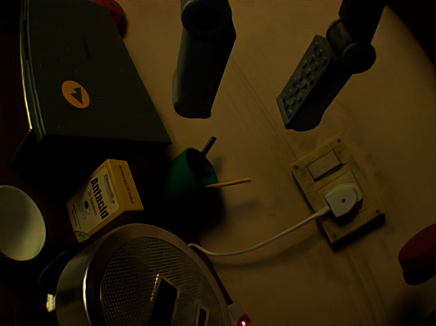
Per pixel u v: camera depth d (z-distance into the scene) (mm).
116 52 469
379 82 425
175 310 181
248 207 527
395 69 411
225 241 548
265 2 500
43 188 338
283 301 503
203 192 469
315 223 478
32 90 283
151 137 424
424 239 258
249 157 524
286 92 113
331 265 467
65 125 294
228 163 541
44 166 356
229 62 534
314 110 104
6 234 250
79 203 341
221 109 544
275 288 509
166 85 593
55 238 316
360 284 444
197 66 85
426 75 384
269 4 497
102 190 320
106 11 519
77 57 370
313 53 96
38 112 271
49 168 362
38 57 300
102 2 551
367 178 418
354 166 423
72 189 379
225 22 73
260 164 516
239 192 534
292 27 482
